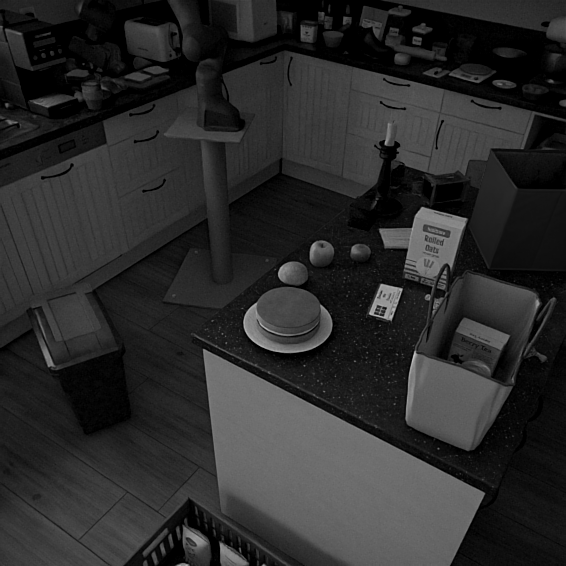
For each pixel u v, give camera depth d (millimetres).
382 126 3448
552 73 2941
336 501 1594
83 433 2331
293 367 1394
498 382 1052
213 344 1442
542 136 3394
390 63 3278
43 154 2377
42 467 2200
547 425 2499
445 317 1335
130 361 2651
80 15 2445
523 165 1800
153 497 2130
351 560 1752
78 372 2062
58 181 2494
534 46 3274
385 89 3304
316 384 1356
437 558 1480
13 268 2476
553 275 1754
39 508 2071
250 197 3874
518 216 1625
